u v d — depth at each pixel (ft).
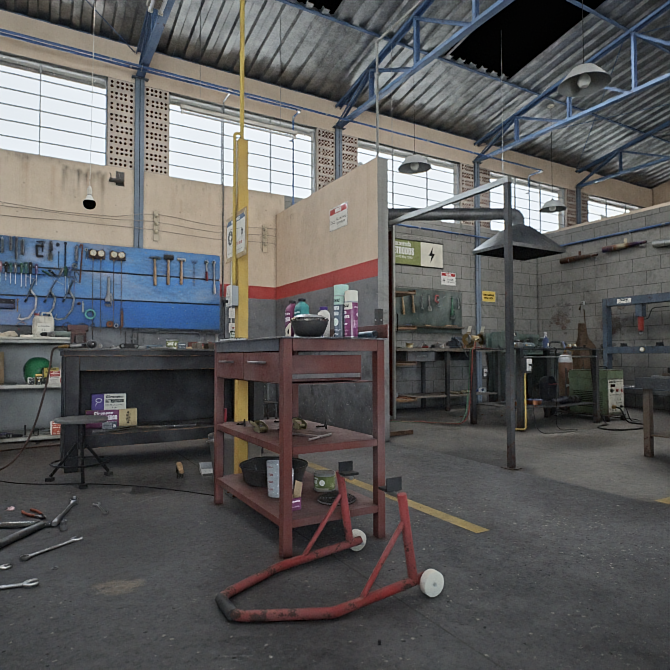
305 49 20.757
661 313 24.267
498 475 11.055
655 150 31.505
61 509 8.679
